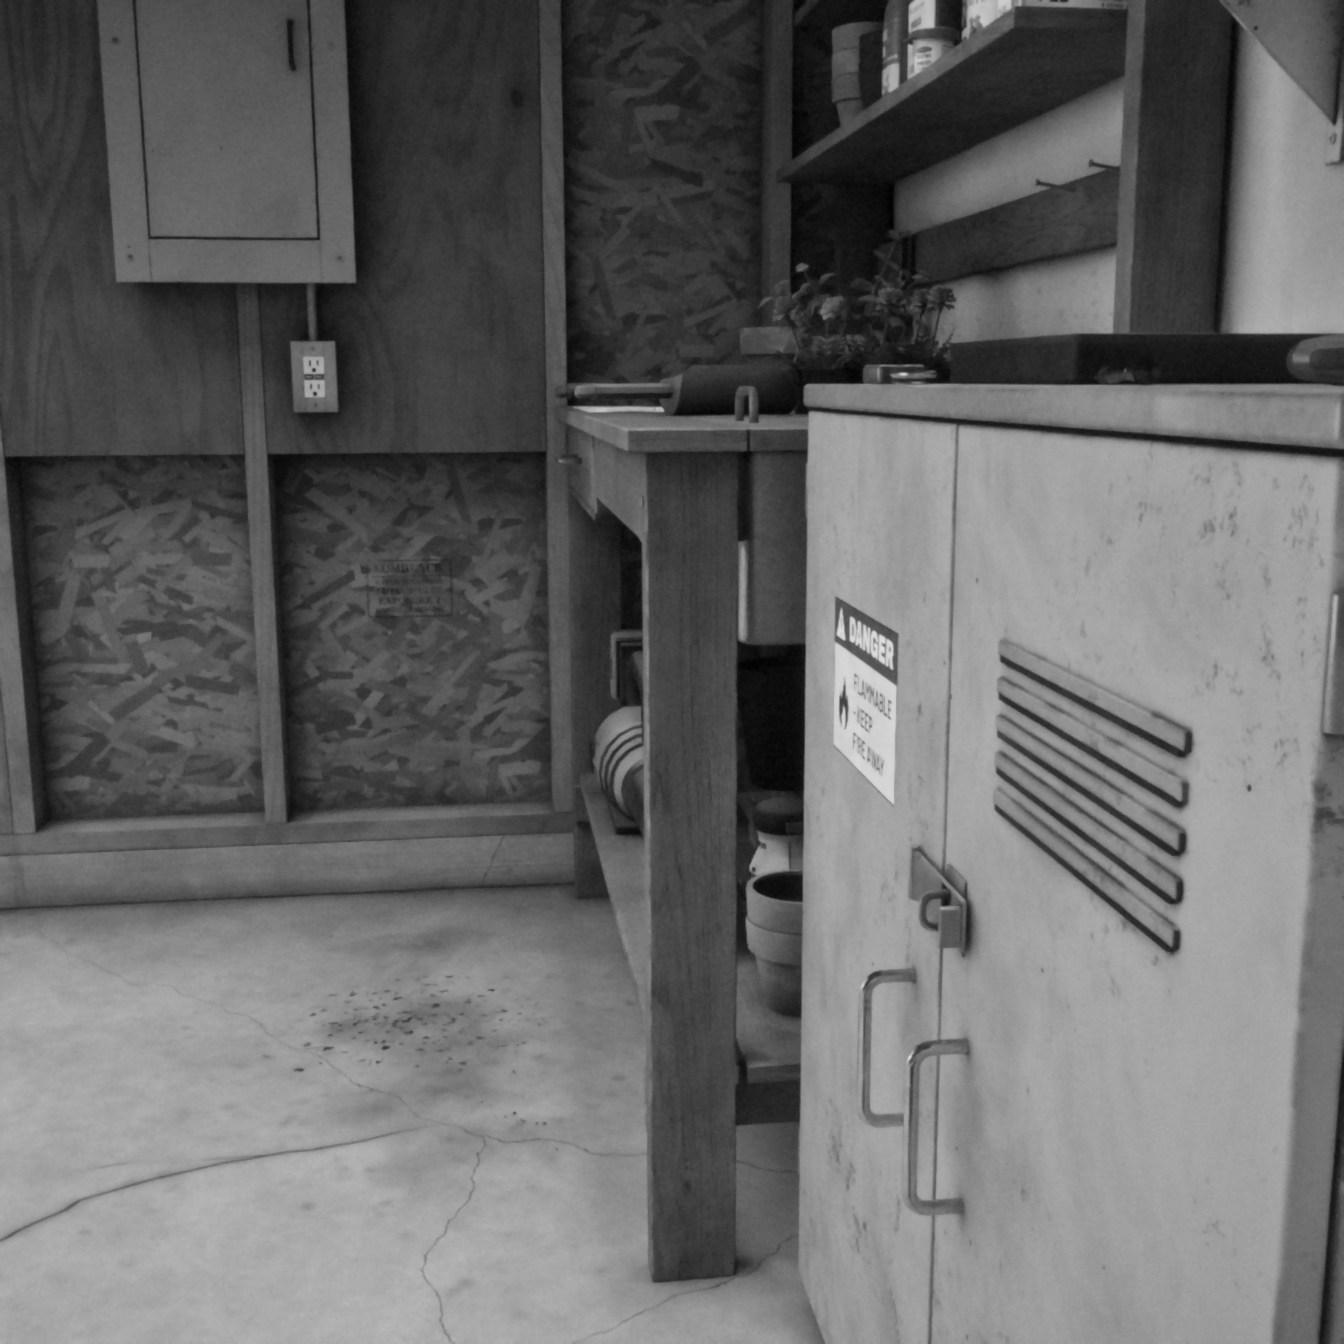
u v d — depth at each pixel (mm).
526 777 2928
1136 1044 720
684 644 1488
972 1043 965
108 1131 1939
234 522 2771
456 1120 1964
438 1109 1994
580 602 2700
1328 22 1267
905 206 2580
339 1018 2280
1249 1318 618
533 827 2855
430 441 2703
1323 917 568
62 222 2559
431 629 2852
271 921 2690
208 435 2652
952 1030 1007
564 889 2854
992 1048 927
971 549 940
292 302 2630
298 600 2811
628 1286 1603
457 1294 1590
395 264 2640
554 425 2725
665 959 1545
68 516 2731
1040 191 1969
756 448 1444
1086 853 773
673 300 2800
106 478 2728
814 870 1418
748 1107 1628
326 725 2860
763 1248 1673
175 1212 1749
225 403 2646
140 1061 2138
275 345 2639
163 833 2767
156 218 2481
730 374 1930
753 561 1514
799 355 1976
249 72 2459
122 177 2464
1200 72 1452
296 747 2860
